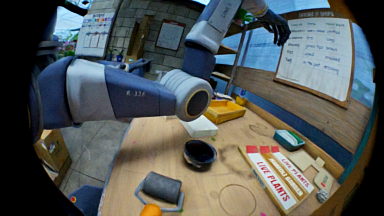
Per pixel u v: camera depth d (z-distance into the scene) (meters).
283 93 0.687
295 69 0.586
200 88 0.206
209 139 0.358
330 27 0.268
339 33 0.219
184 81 0.199
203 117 0.443
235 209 0.147
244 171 0.252
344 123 0.255
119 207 0.093
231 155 0.306
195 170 0.224
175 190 0.133
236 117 0.609
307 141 0.429
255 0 0.176
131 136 0.255
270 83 0.813
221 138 0.383
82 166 0.618
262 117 0.792
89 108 0.089
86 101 0.083
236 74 1.300
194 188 0.180
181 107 0.195
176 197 0.127
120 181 0.136
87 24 1.028
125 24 1.431
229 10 0.170
